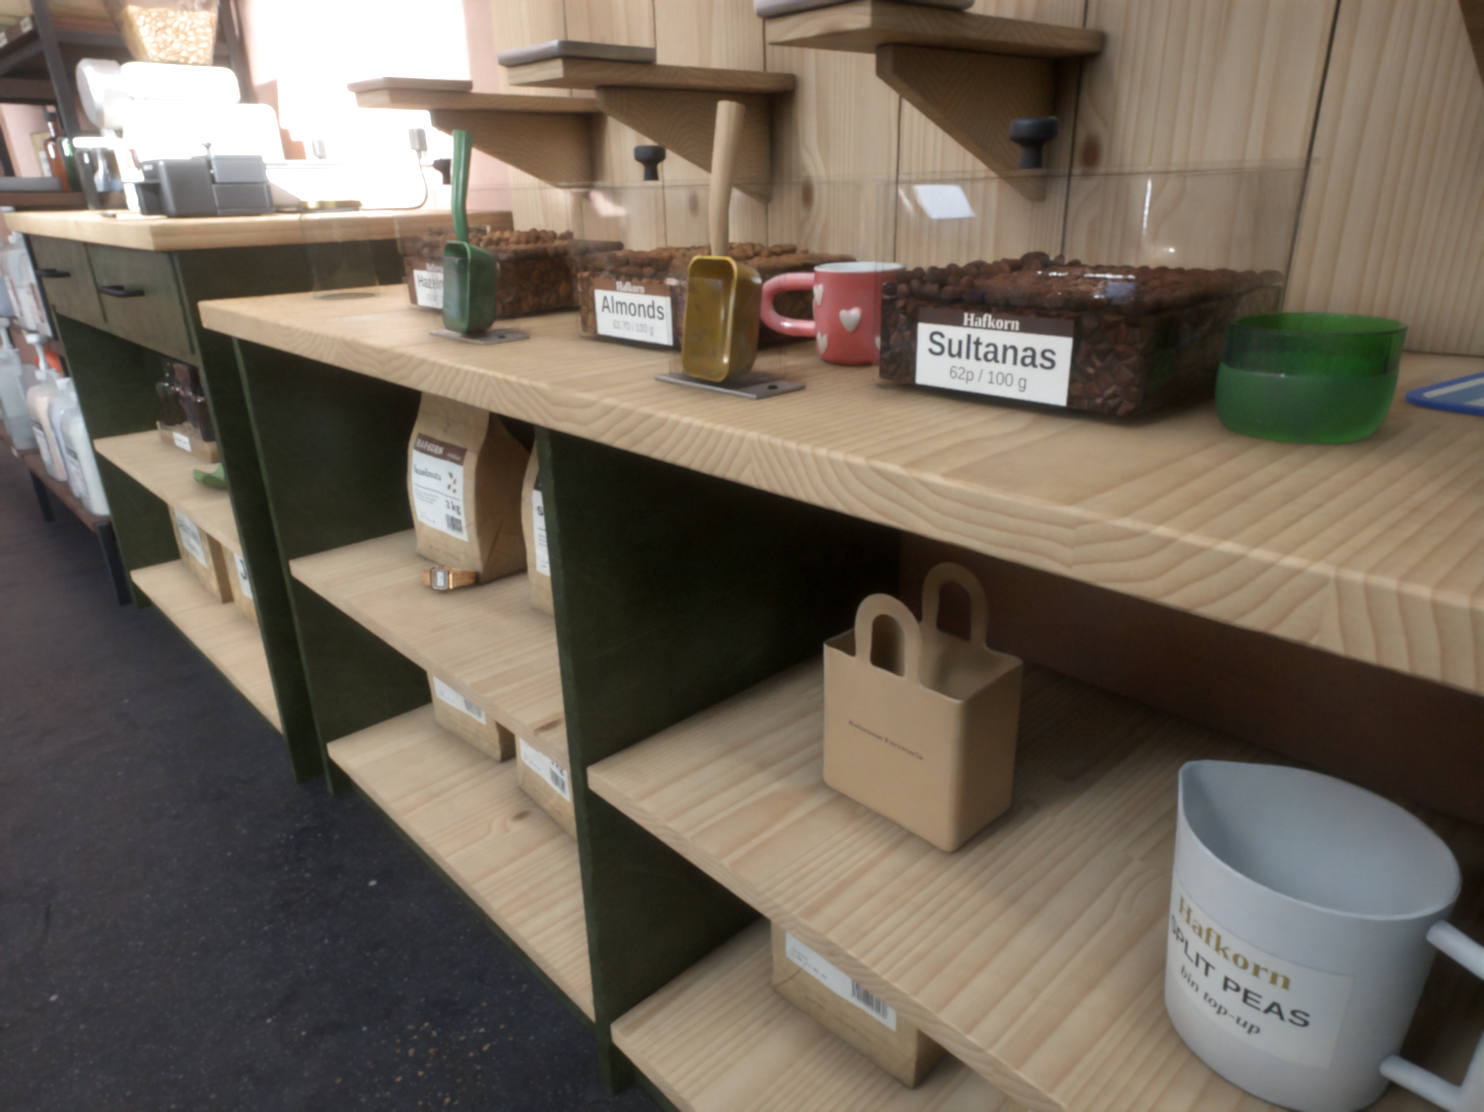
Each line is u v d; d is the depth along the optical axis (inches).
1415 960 20.67
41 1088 43.53
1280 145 30.33
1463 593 13.16
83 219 60.59
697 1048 39.40
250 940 51.32
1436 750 32.42
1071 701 39.72
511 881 49.03
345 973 48.93
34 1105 42.76
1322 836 24.94
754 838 31.99
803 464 21.47
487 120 50.72
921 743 30.63
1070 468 19.11
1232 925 21.74
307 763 64.50
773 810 33.37
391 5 68.38
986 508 18.19
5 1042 45.94
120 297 58.17
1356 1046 21.48
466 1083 42.80
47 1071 44.34
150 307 58.55
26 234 109.79
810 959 39.55
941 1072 38.11
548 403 28.70
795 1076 38.08
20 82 119.04
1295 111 29.82
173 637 86.32
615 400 26.31
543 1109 41.49
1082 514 16.78
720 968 43.28
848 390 26.67
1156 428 21.83
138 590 91.85
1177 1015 24.30
